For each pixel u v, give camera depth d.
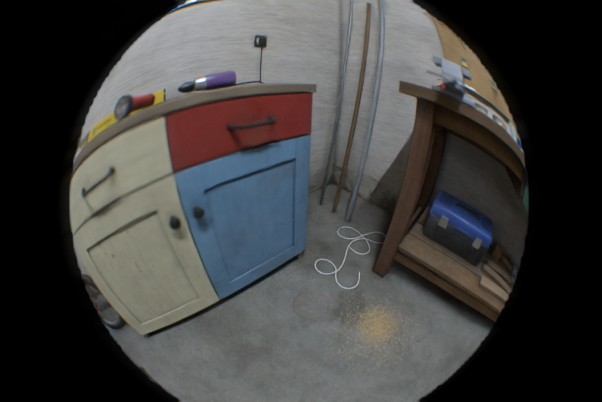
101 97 0.312
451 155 0.909
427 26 0.540
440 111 0.499
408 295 0.826
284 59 0.931
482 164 0.746
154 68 0.506
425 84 0.848
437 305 0.739
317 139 1.393
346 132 1.437
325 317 0.768
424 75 0.820
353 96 1.265
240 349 0.617
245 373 0.524
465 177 0.874
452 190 0.974
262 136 0.578
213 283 0.675
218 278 0.683
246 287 0.884
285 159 0.677
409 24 0.645
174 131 0.393
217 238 0.625
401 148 1.163
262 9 0.648
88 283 0.282
